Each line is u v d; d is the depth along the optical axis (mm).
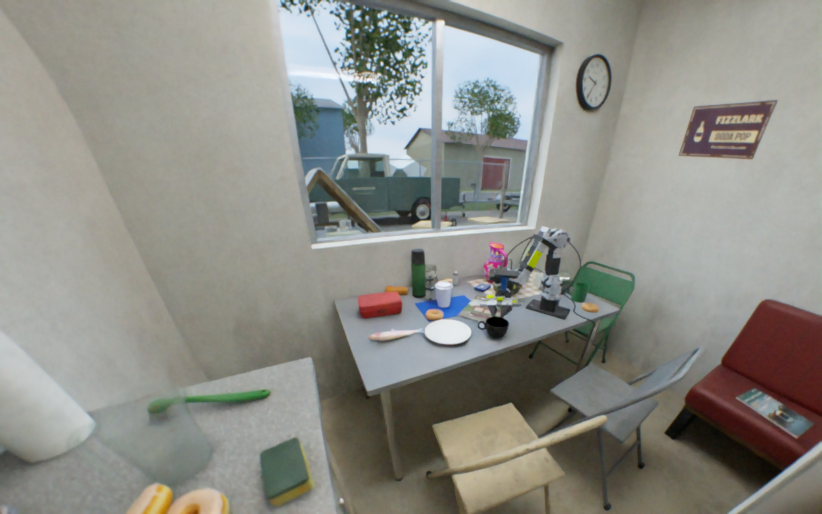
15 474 356
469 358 997
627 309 2055
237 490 384
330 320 1492
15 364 339
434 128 1342
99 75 669
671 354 1825
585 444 1478
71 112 675
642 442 1480
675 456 1389
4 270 451
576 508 1171
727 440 1462
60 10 594
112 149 761
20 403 342
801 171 1051
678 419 1437
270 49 840
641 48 1470
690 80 1318
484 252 1771
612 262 2075
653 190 1678
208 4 707
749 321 1287
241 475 406
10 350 337
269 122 953
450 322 1202
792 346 1131
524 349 2302
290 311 1360
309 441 472
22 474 357
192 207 962
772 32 1002
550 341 2420
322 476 416
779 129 1075
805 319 1083
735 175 1279
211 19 727
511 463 928
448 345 1068
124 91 711
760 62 1060
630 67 1562
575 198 1919
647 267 1844
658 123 1533
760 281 1297
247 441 463
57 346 530
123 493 354
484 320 1241
